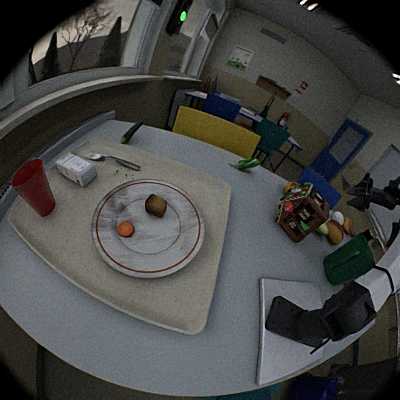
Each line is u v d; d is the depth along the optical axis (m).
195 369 0.146
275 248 0.327
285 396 0.511
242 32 1.151
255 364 0.167
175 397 0.450
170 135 0.470
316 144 2.887
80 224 0.205
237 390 0.132
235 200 0.372
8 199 0.163
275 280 0.263
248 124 3.009
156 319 0.164
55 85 0.195
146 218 0.252
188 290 0.215
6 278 0.082
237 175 0.446
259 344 0.189
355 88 1.170
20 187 0.098
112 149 0.330
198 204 0.320
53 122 0.286
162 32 0.416
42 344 0.073
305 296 0.262
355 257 0.252
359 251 0.243
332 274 0.319
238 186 0.413
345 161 2.112
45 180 0.148
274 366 0.159
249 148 0.589
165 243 0.239
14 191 0.183
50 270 0.144
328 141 2.621
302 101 2.148
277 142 1.429
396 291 0.191
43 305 0.110
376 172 1.363
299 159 3.407
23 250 0.128
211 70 2.053
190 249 0.235
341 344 0.213
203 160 0.432
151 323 0.155
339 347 0.207
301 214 0.314
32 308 0.095
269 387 0.304
